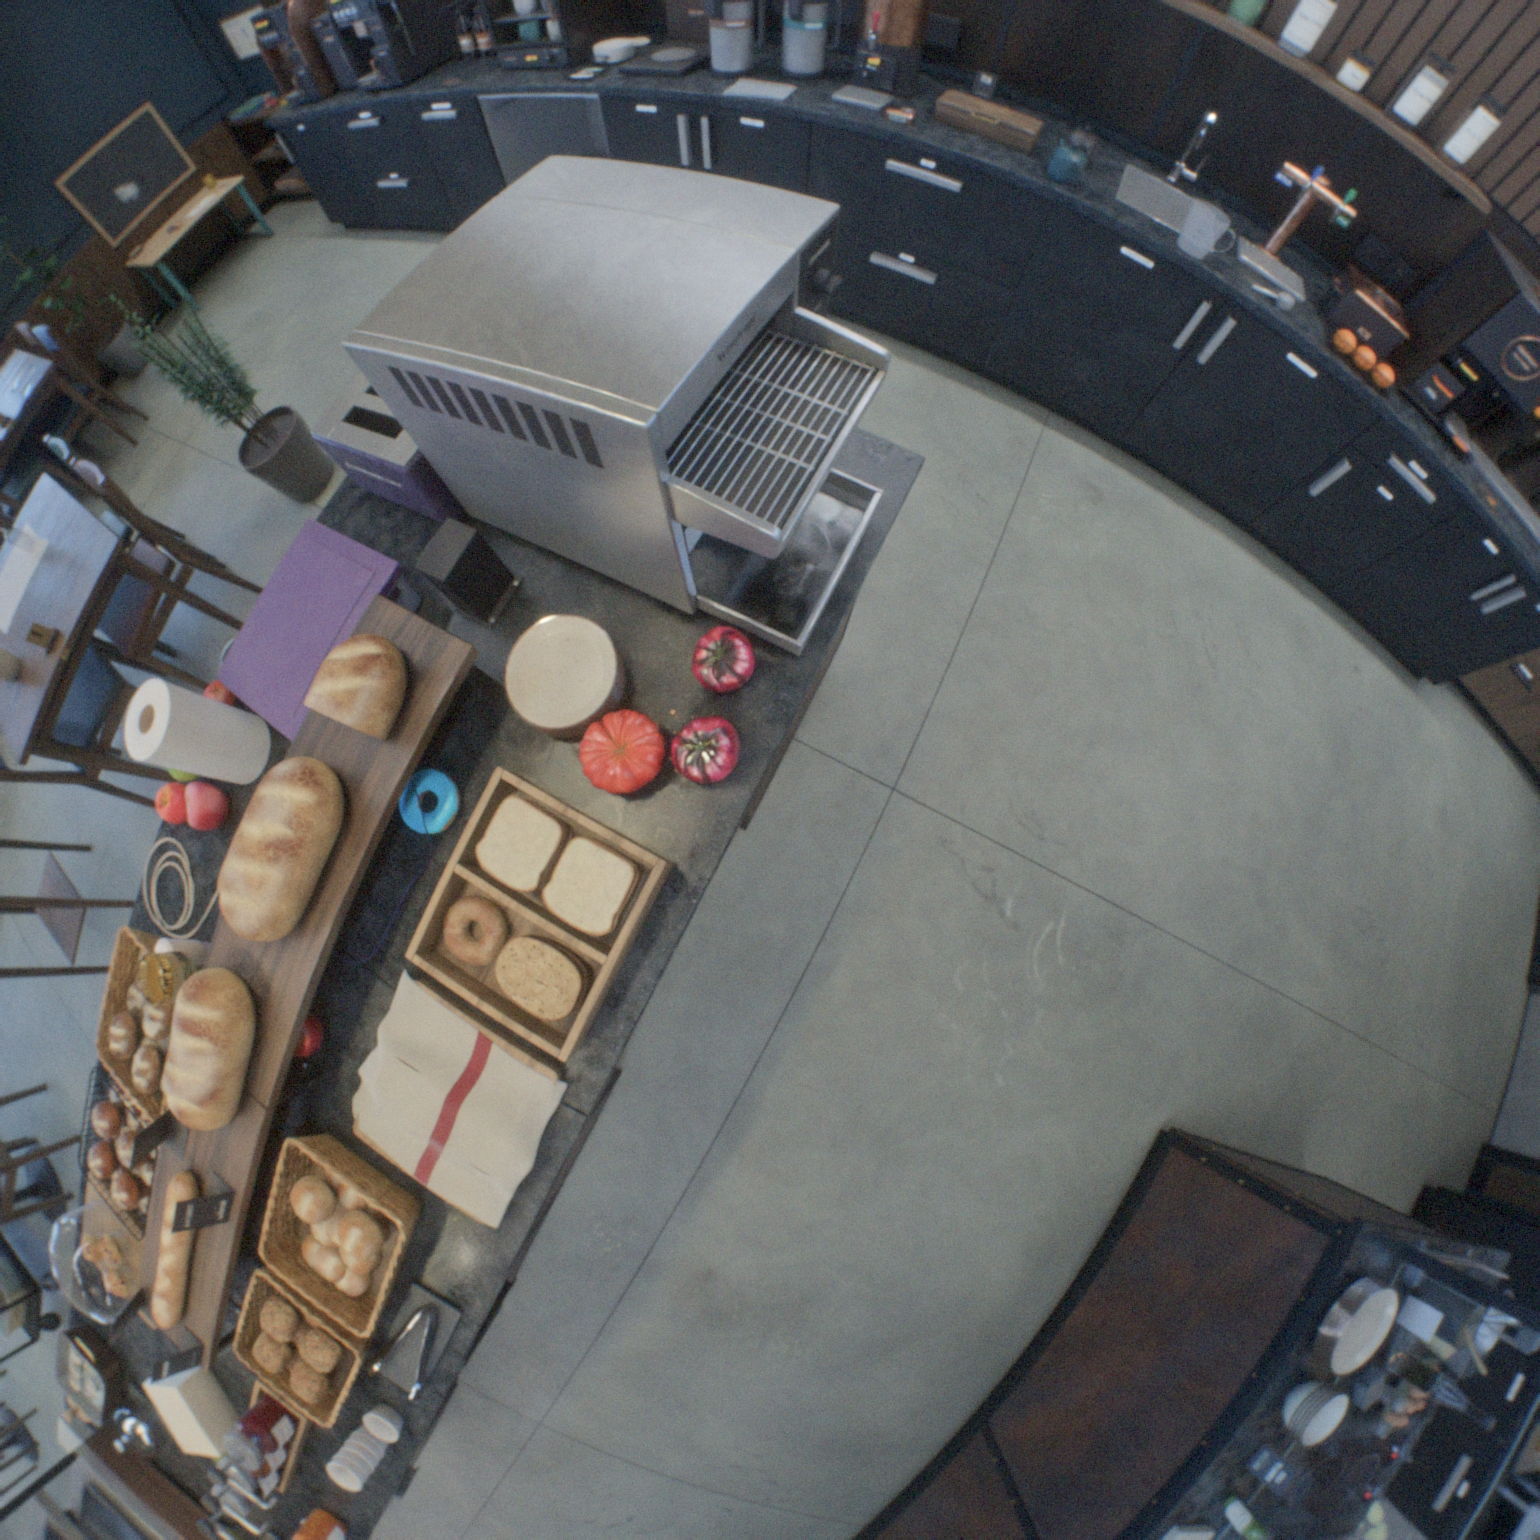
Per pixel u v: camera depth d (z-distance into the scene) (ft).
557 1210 4.902
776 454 1.959
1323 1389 1.737
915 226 4.908
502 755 2.747
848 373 2.043
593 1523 3.891
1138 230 3.694
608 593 2.901
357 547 2.556
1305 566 5.924
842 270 5.886
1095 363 5.419
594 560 2.702
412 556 2.948
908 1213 4.939
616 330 1.580
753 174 4.975
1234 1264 3.038
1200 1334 2.834
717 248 1.664
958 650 5.983
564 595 2.899
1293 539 5.724
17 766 5.615
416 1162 2.298
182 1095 1.648
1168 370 4.938
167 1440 1.605
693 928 5.463
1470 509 3.515
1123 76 3.294
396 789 2.234
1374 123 1.982
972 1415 4.342
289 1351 1.855
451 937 2.452
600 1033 2.520
